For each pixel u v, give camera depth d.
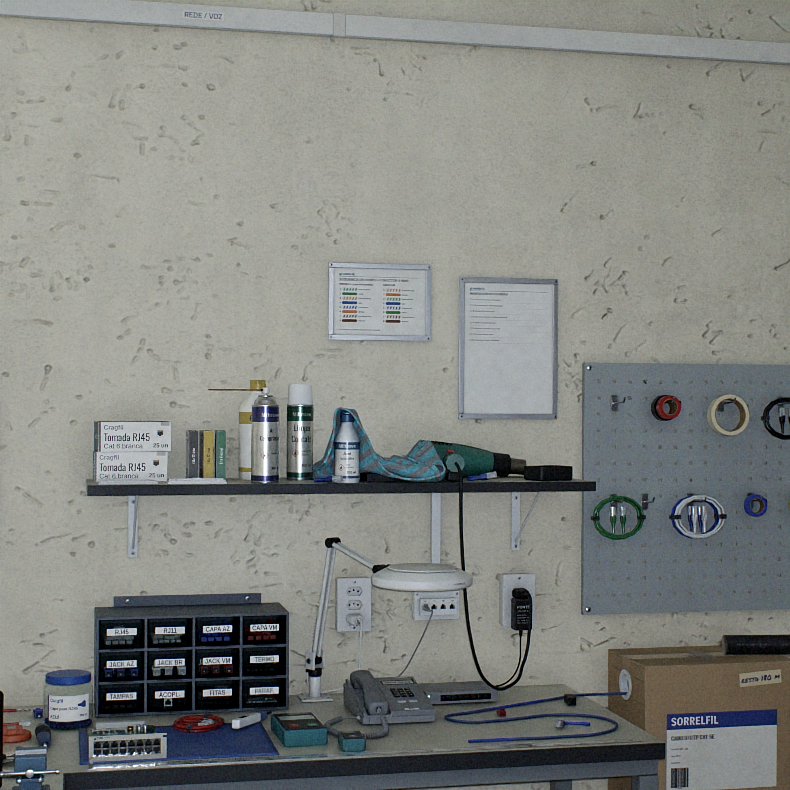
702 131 3.408
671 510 3.375
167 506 3.134
